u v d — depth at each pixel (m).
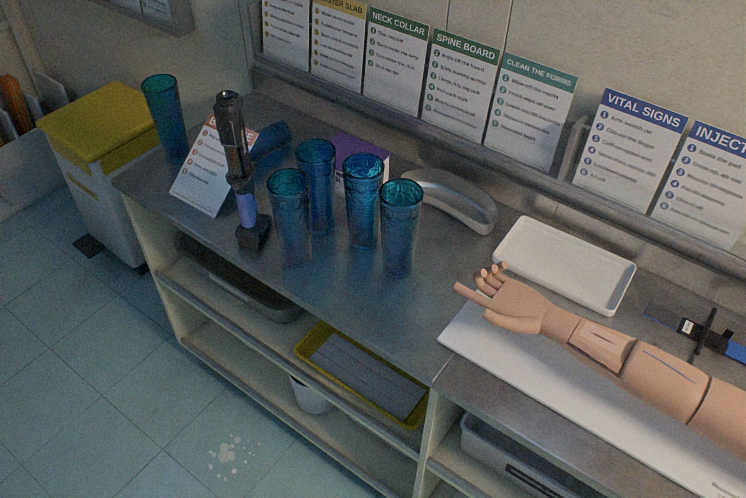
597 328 0.953
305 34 1.391
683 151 1.010
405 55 1.255
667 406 0.878
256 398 1.751
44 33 2.313
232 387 1.904
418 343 1.094
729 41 0.891
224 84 1.772
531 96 1.131
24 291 2.164
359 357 1.471
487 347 1.073
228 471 1.713
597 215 1.237
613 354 0.919
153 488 1.674
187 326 1.877
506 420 0.989
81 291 2.167
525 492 1.252
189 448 1.760
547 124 1.140
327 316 1.136
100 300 2.140
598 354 0.923
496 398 1.017
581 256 1.242
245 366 1.833
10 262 2.262
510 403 1.011
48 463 1.717
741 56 0.893
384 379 1.429
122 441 1.770
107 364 1.955
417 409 1.383
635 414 0.982
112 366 1.950
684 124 0.987
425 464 1.298
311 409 1.701
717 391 0.854
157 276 1.646
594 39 1.022
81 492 1.660
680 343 1.096
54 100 2.480
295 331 1.535
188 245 1.662
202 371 1.943
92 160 1.807
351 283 1.191
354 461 1.628
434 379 1.043
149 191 1.376
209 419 1.826
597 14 0.993
